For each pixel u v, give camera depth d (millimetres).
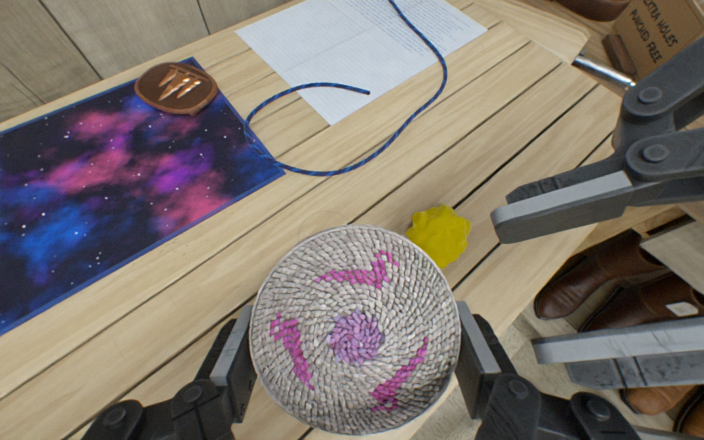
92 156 326
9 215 293
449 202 330
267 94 382
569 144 375
